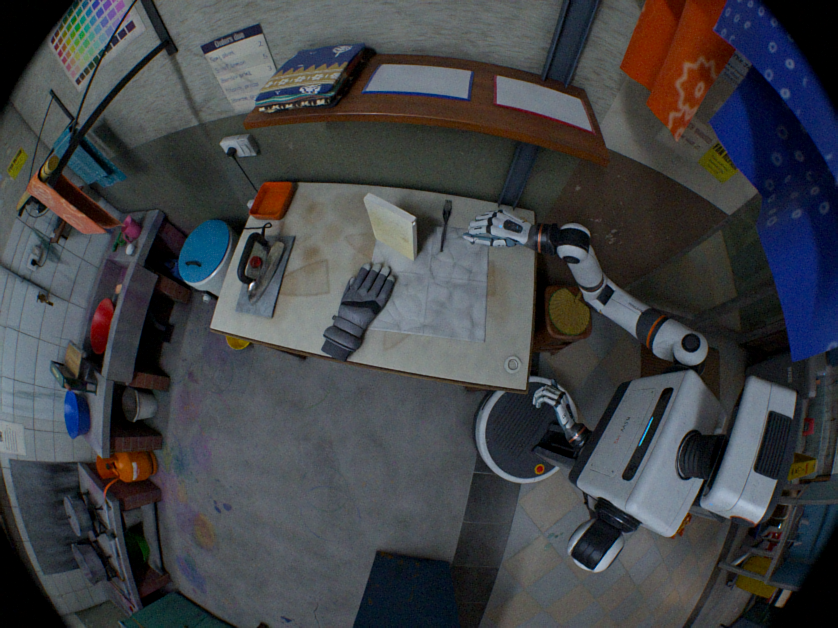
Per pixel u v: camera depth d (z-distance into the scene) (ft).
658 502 1.008
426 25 1.287
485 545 4.305
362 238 2.952
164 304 5.597
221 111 2.032
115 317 3.392
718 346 5.162
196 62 1.354
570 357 5.216
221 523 4.293
